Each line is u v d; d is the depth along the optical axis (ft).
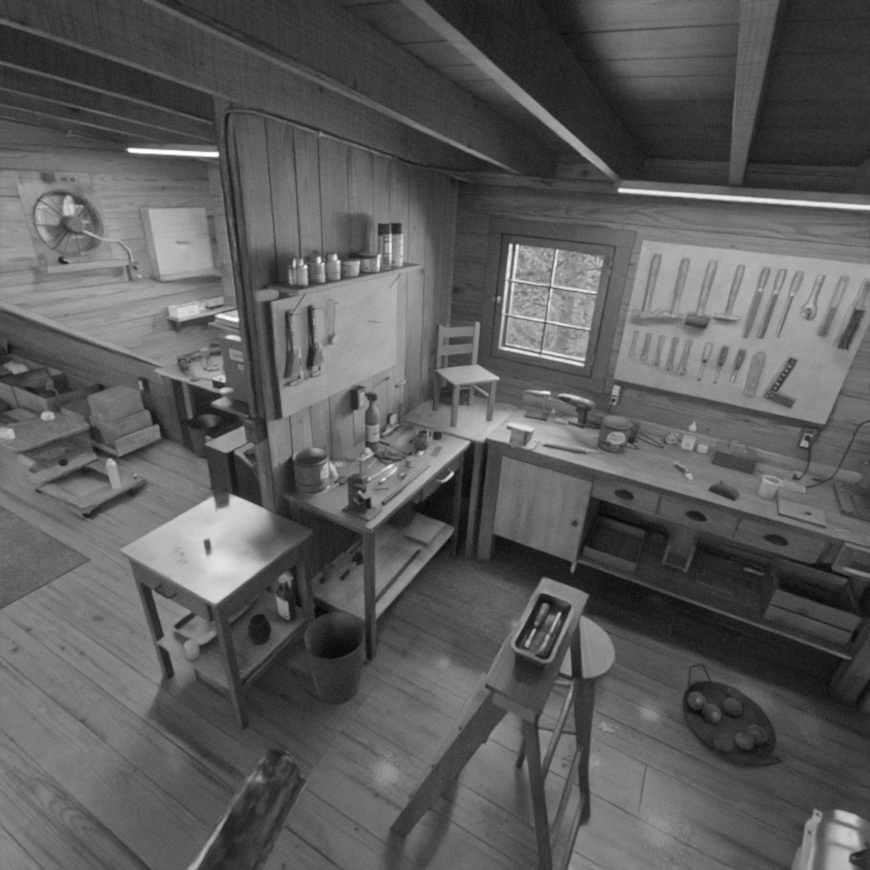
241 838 4.991
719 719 7.804
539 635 4.747
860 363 8.019
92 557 10.176
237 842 4.957
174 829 6.099
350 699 7.765
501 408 11.047
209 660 7.240
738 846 6.286
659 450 9.413
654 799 6.722
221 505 7.752
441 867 5.920
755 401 8.842
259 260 6.196
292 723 7.367
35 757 6.732
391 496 7.689
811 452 8.824
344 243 7.481
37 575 9.624
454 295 10.929
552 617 4.956
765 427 9.023
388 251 7.846
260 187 5.925
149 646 8.388
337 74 4.052
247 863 4.940
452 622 9.256
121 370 14.491
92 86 5.177
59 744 6.900
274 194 6.128
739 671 8.631
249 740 7.107
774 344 8.384
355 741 7.188
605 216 8.959
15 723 7.118
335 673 7.281
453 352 10.304
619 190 7.078
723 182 7.974
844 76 4.112
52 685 7.664
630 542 10.263
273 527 7.356
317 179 6.675
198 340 13.927
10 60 4.565
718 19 3.432
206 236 12.909
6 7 3.339
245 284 6.243
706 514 8.147
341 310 7.660
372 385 9.145
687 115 5.682
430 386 11.193
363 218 7.708
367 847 6.053
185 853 5.892
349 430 8.877
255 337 6.512
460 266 10.610
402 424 9.827
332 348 7.710
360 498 7.385
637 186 6.926
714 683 8.285
